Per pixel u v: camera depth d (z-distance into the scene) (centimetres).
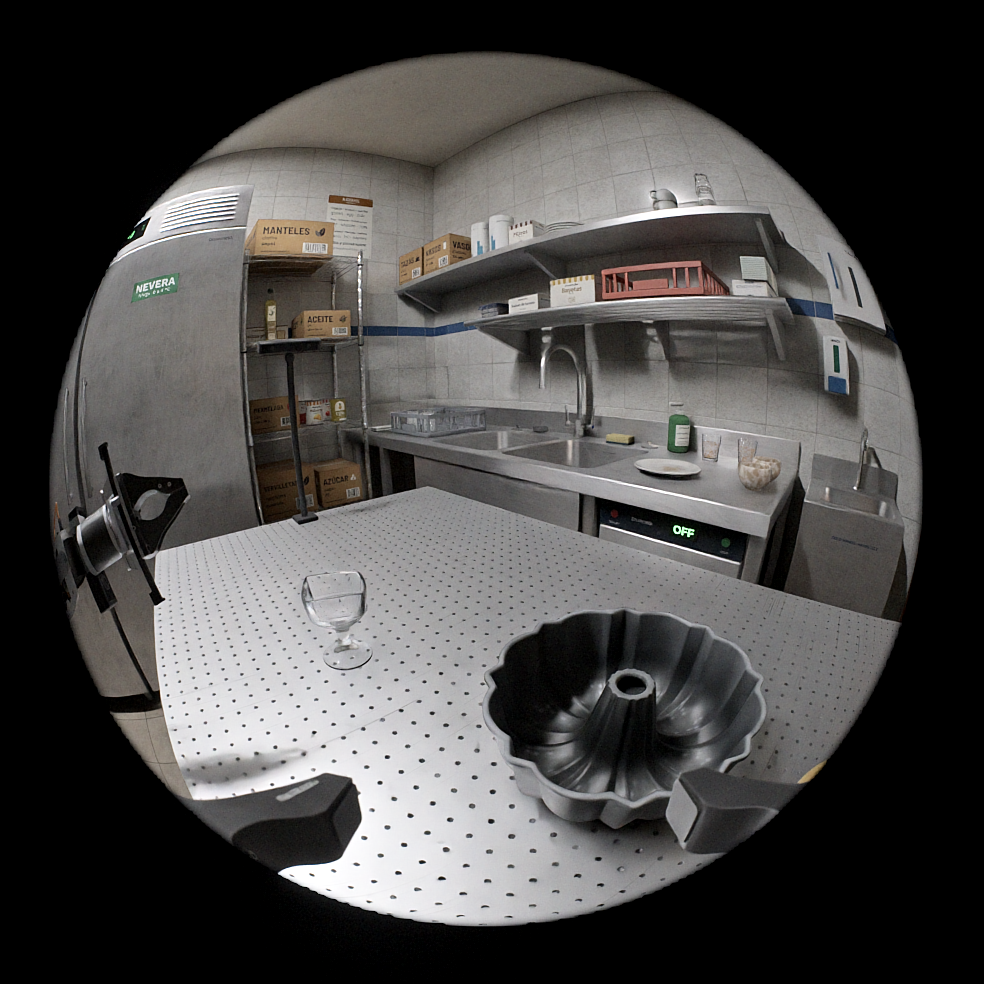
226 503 122.9
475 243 176.2
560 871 20.4
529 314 144.7
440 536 92.9
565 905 15.6
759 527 73.3
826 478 102.0
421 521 102.8
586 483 107.4
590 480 106.2
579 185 147.6
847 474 95.0
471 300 217.6
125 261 70.2
